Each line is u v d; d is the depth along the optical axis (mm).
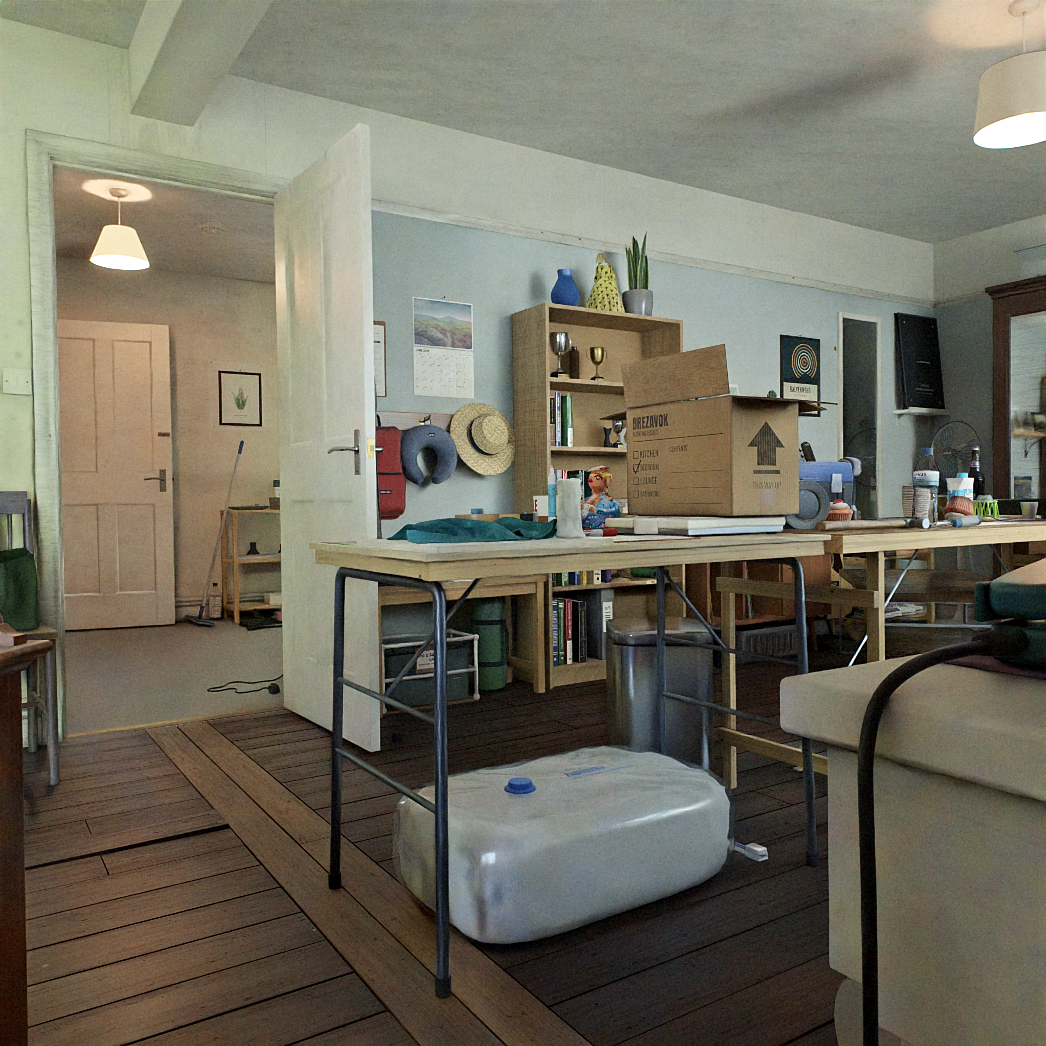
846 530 2205
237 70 3393
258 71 3403
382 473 3564
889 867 348
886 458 5635
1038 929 301
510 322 4118
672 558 1739
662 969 1567
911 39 3235
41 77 3084
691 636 2491
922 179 4666
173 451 6287
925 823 335
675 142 4129
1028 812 303
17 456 3054
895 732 331
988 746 302
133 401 5961
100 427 5883
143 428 5985
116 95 3211
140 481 5973
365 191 2861
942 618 5854
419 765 2790
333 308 3083
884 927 351
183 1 2519
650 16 3051
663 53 3305
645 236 4241
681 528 1921
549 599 3881
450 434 3954
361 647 2930
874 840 331
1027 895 304
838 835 371
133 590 5977
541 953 1627
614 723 2548
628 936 1685
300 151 3576
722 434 1947
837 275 5361
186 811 2405
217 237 5506
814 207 5087
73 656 4903
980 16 3090
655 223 4585
